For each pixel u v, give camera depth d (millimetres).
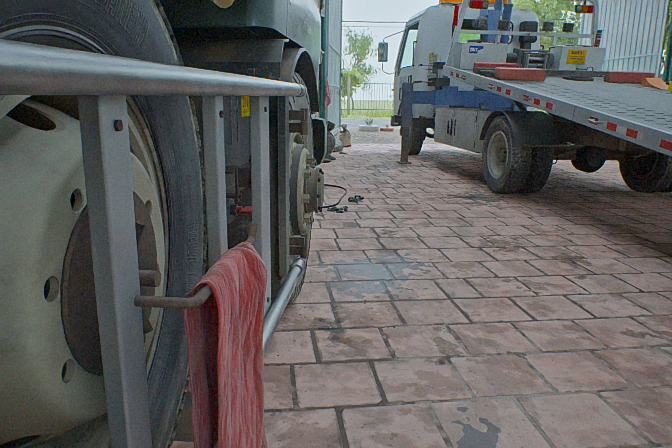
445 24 7674
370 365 1846
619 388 1714
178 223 1032
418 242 3413
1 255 523
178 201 1023
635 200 4970
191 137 1042
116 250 578
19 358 536
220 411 691
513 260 3070
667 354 1951
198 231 1109
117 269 582
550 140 4762
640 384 1737
